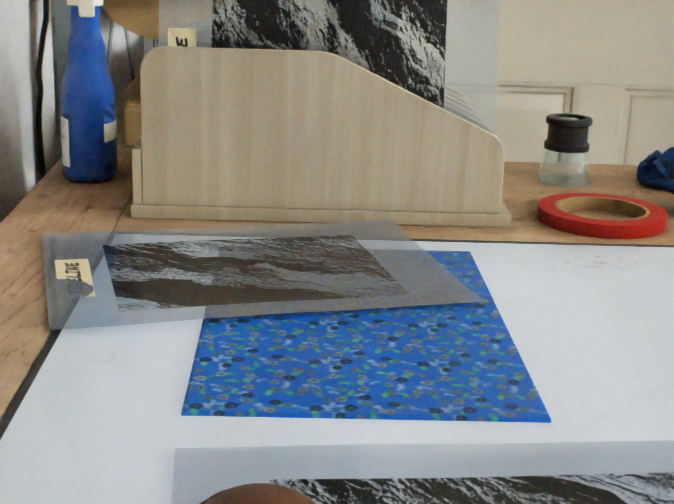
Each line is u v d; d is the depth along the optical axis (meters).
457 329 0.727
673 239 0.953
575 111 2.374
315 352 0.682
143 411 0.601
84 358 0.667
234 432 0.581
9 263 0.832
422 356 0.681
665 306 0.790
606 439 0.587
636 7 2.312
